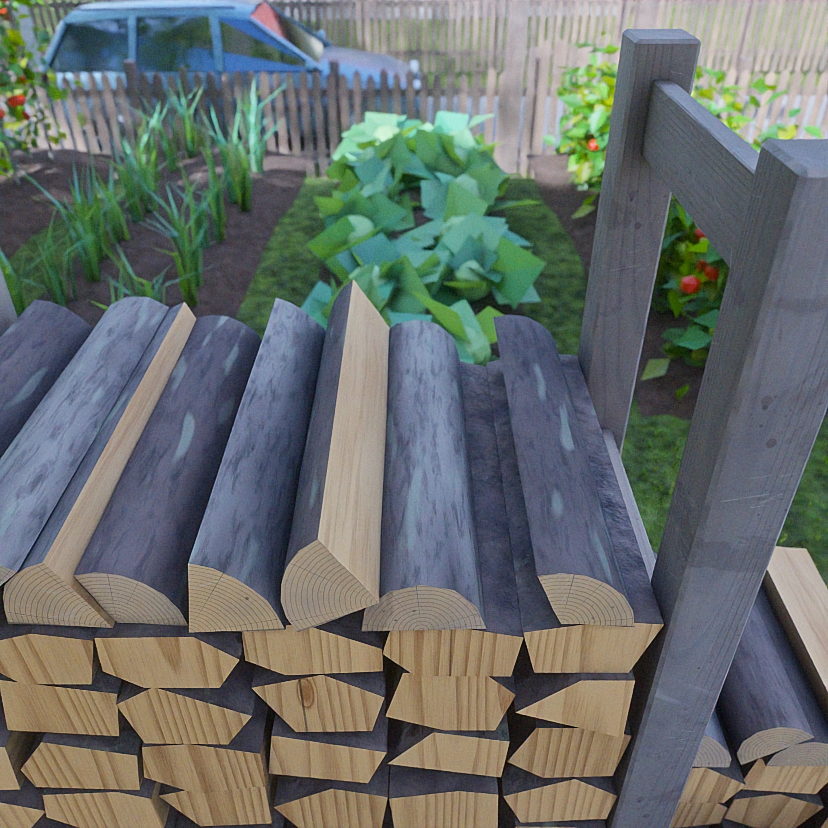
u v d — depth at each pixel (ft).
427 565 2.271
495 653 2.392
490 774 2.804
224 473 2.452
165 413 2.863
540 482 2.532
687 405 8.153
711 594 2.212
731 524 2.052
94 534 2.360
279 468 2.633
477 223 9.755
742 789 3.500
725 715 3.330
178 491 2.554
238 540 2.273
